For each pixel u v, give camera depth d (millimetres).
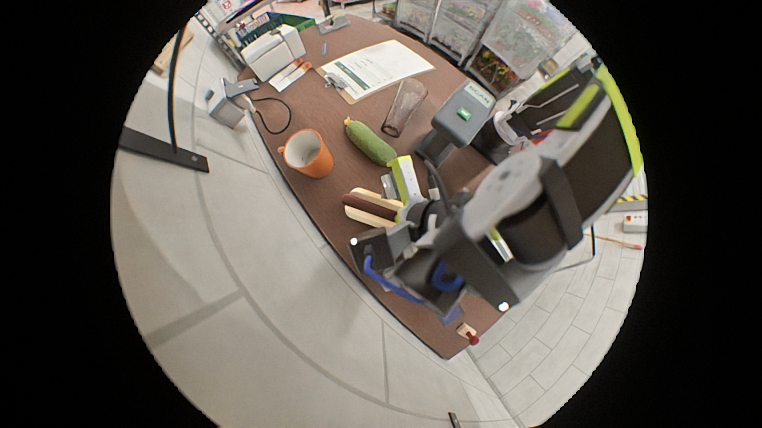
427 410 101
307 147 316
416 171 350
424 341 336
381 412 75
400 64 359
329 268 275
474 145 343
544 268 64
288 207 291
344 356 129
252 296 98
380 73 356
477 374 457
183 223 63
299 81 358
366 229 345
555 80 71
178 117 67
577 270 485
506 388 301
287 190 341
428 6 734
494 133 292
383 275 337
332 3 1318
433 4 649
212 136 143
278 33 229
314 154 344
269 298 114
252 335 69
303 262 215
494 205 70
